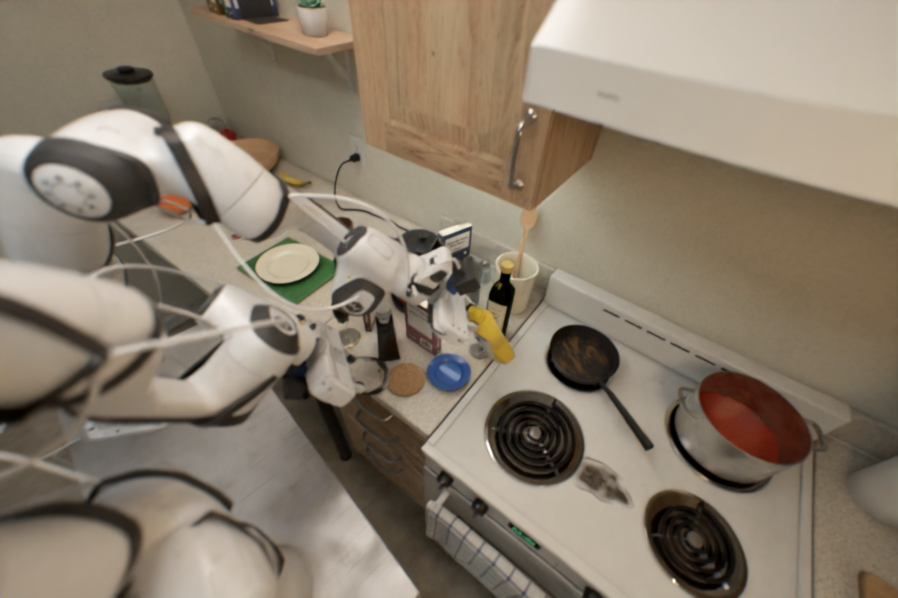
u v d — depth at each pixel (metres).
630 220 0.956
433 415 0.926
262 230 0.583
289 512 0.761
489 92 0.647
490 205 1.204
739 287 0.890
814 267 0.781
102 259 0.621
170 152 0.497
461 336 0.722
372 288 0.686
